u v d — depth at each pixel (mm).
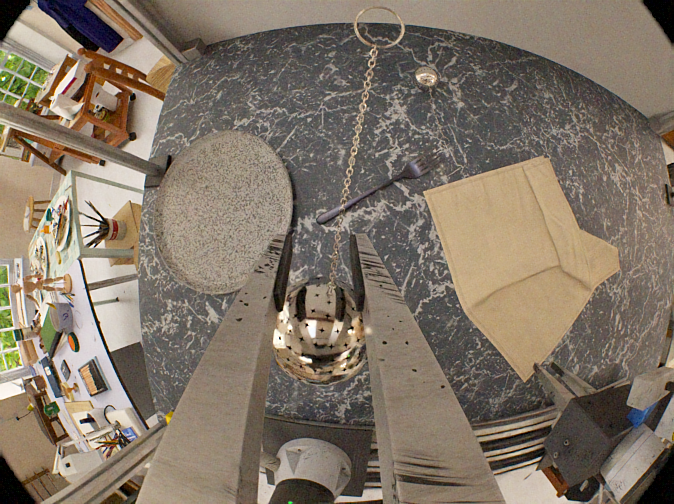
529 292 357
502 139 368
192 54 418
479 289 357
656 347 288
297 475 281
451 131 378
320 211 397
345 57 399
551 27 255
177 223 416
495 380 361
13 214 1023
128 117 1487
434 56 382
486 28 340
